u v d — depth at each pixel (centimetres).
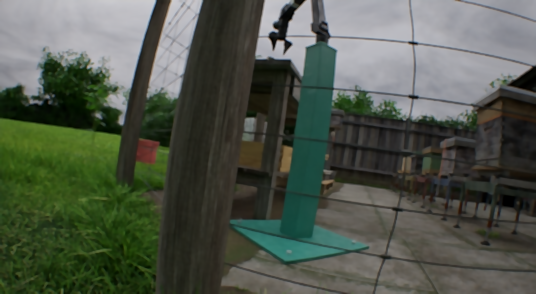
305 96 105.0
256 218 127.0
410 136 581.5
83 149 328.7
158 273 37.3
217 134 35.7
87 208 82.4
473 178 144.2
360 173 624.0
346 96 2974.6
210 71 35.2
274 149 125.9
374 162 612.3
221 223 37.3
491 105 126.5
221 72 35.5
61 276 38.6
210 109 35.3
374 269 75.6
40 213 67.5
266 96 144.1
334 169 650.3
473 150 183.6
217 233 36.9
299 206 99.5
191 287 35.1
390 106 2532.9
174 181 35.9
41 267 38.2
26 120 2724.2
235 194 199.9
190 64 36.7
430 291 58.5
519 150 104.8
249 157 150.5
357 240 110.4
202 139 35.1
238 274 64.0
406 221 170.2
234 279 60.7
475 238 120.6
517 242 108.4
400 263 81.7
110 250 54.8
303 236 101.9
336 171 647.4
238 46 36.2
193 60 36.4
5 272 30.7
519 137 105.1
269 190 125.5
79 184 117.4
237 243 88.5
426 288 59.9
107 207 89.3
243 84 37.6
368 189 483.5
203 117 35.1
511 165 107.0
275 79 128.0
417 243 110.5
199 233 35.3
